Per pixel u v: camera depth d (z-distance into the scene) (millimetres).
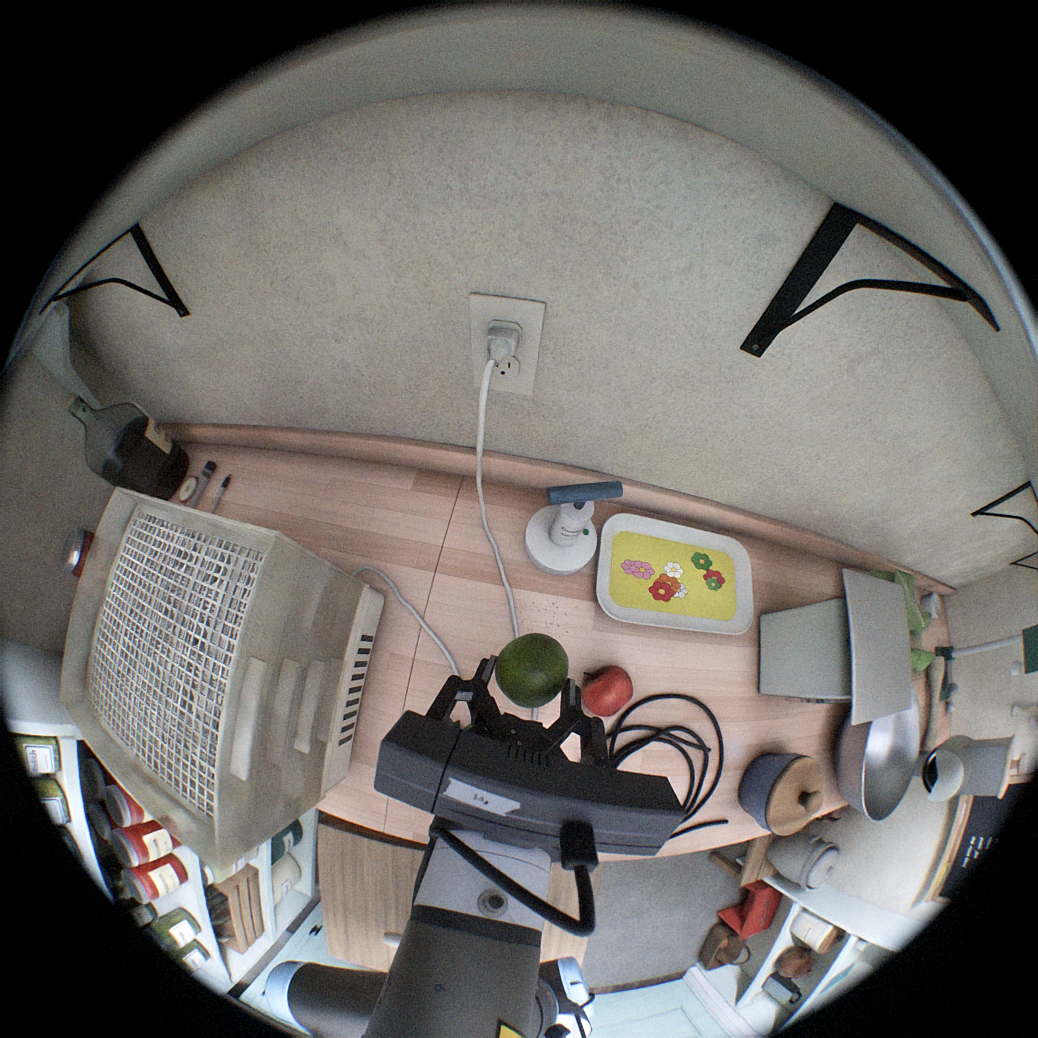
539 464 433
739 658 414
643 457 391
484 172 118
